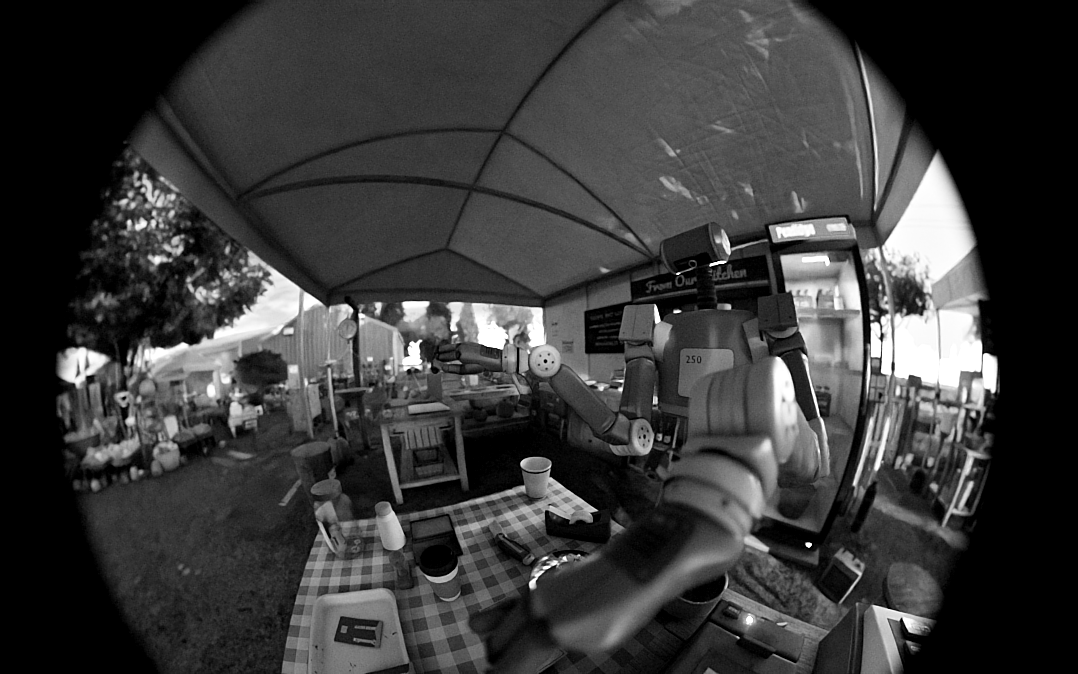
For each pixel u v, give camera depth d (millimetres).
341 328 2079
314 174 648
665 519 89
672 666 85
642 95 533
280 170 424
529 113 892
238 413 2238
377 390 9010
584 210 1756
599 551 95
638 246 1972
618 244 2063
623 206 1544
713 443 106
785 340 290
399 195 1381
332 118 371
